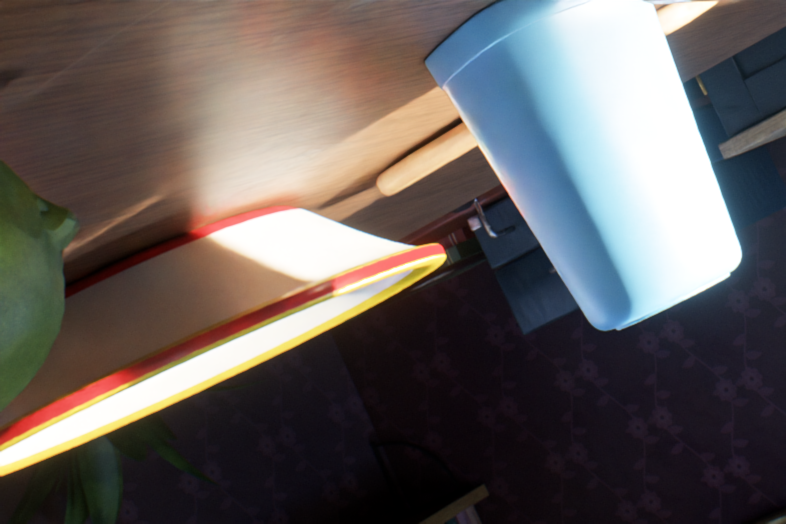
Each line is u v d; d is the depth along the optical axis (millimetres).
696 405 2788
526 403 2961
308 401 3041
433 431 3072
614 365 2862
